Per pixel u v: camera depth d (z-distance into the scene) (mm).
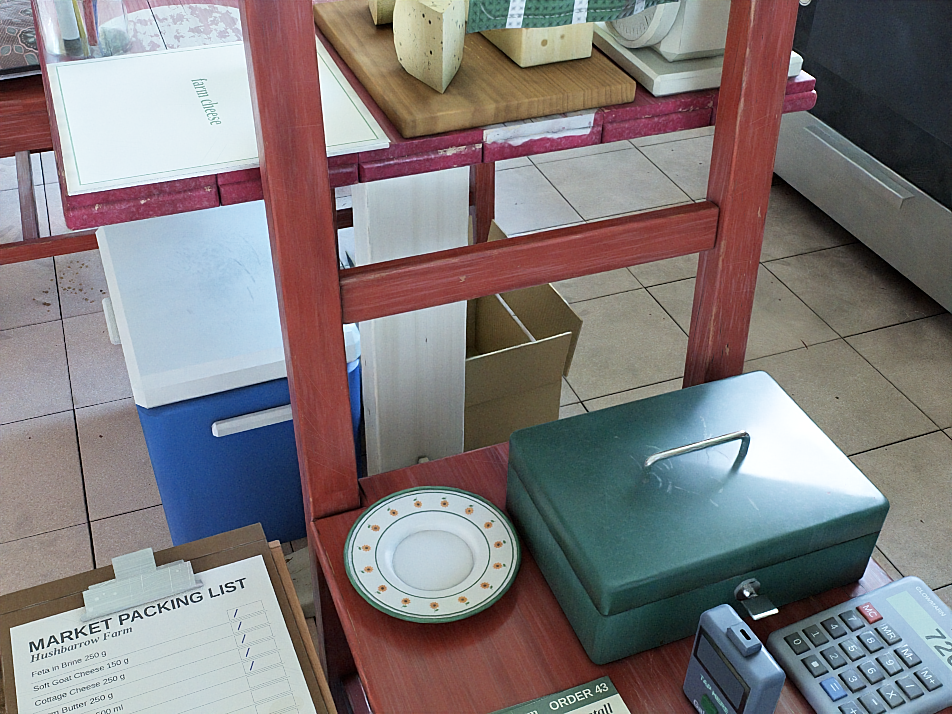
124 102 862
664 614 775
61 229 2105
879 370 1803
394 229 1073
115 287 1362
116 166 776
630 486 813
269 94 700
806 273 2037
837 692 756
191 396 1245
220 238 1455
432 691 768
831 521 789
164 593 885
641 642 787
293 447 1358
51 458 1590
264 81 695
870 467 1613
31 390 1713
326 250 776
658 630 786
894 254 1945
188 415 1260
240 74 911
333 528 891
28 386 1721
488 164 1820
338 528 891
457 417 1268
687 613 787
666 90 897
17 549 1448
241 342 1271
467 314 1767
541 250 856
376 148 814
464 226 1103
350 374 1324
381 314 831
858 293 1987
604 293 1968
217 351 1256
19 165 1901
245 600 886
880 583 857
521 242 851
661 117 900
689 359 1011
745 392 906
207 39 983
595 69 902
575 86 873
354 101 873
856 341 1867
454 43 867
